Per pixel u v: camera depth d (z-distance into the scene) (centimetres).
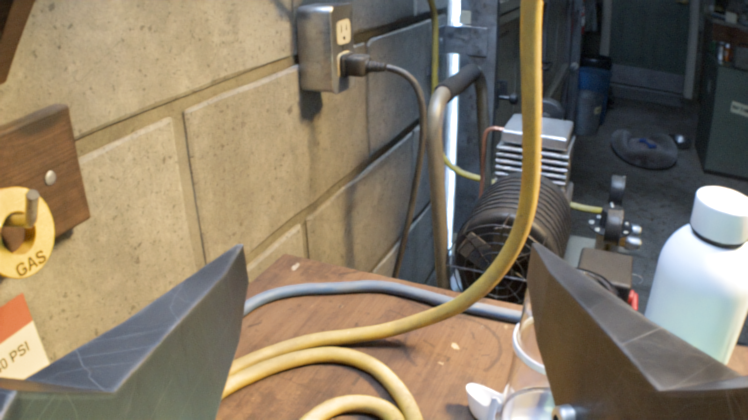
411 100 104.6
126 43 42.7
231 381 45.7
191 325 9.7
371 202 95.3
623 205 283.1
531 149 38.8
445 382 47.0
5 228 33.0
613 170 327.0
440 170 76.2
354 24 78.7
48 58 36.0
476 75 87.4
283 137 67.3
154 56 46.0
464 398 45.2
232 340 11.6
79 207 39.0
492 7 108.7
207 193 56.1
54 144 35.9
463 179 134.0
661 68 506.7
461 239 78.8
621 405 8.0
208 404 10.5
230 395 45.9
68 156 37.2
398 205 107.5
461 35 113.6
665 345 8.0
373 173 94.0
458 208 137.6
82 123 40.3
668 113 445.1
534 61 35.1
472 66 88.1
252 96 60.2
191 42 49.9
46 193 35.9
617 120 421.2
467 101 125.7
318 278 62.3
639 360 7.7
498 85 162.3
